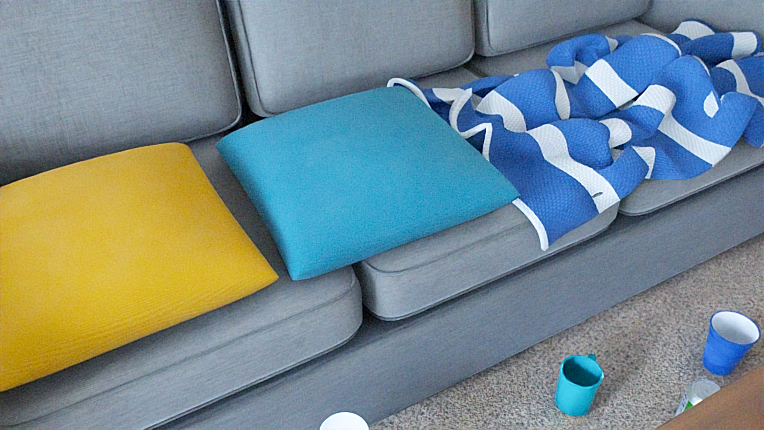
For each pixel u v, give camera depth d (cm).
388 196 104.7
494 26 157.3
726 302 162.5
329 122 116.5
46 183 103.2
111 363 93.4
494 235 115.4
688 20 172.4
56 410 88.5
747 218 160.4
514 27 157.8
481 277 119.1
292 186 106.3
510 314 129.9
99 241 92.6
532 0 156.6
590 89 143.9
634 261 143.6
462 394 142.1
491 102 135.8
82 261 90.2
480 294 123.7
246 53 132.8
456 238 114.1
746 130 138.1
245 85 137.3
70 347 86.8
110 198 99.2
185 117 128.0
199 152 132.7
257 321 100.0
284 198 105.5
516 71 160.0
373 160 108.2
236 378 101.1
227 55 130.2
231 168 121.1
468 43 155.4
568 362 138.2
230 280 94.9
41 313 85.7
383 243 105.2
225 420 104.8
